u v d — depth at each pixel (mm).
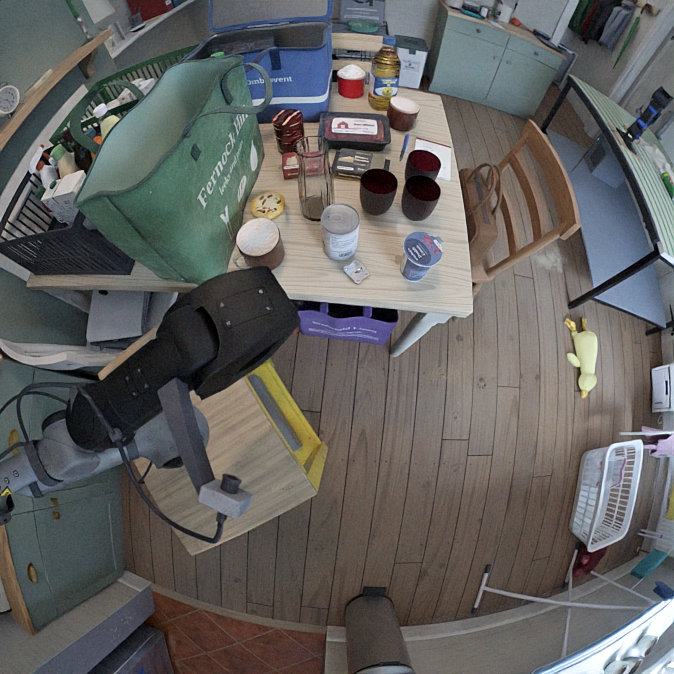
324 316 1076
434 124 765
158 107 457
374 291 639
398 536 1189
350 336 1309
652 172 750
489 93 1635
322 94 656
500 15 982
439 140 746
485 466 1249
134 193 327
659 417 1227
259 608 1096
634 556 995
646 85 778
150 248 483
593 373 1248
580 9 842
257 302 271
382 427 1303
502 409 1305
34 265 602
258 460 534
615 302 1181
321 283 644
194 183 427
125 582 998
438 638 926
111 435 235
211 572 1142
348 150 691
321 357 1372
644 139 838
